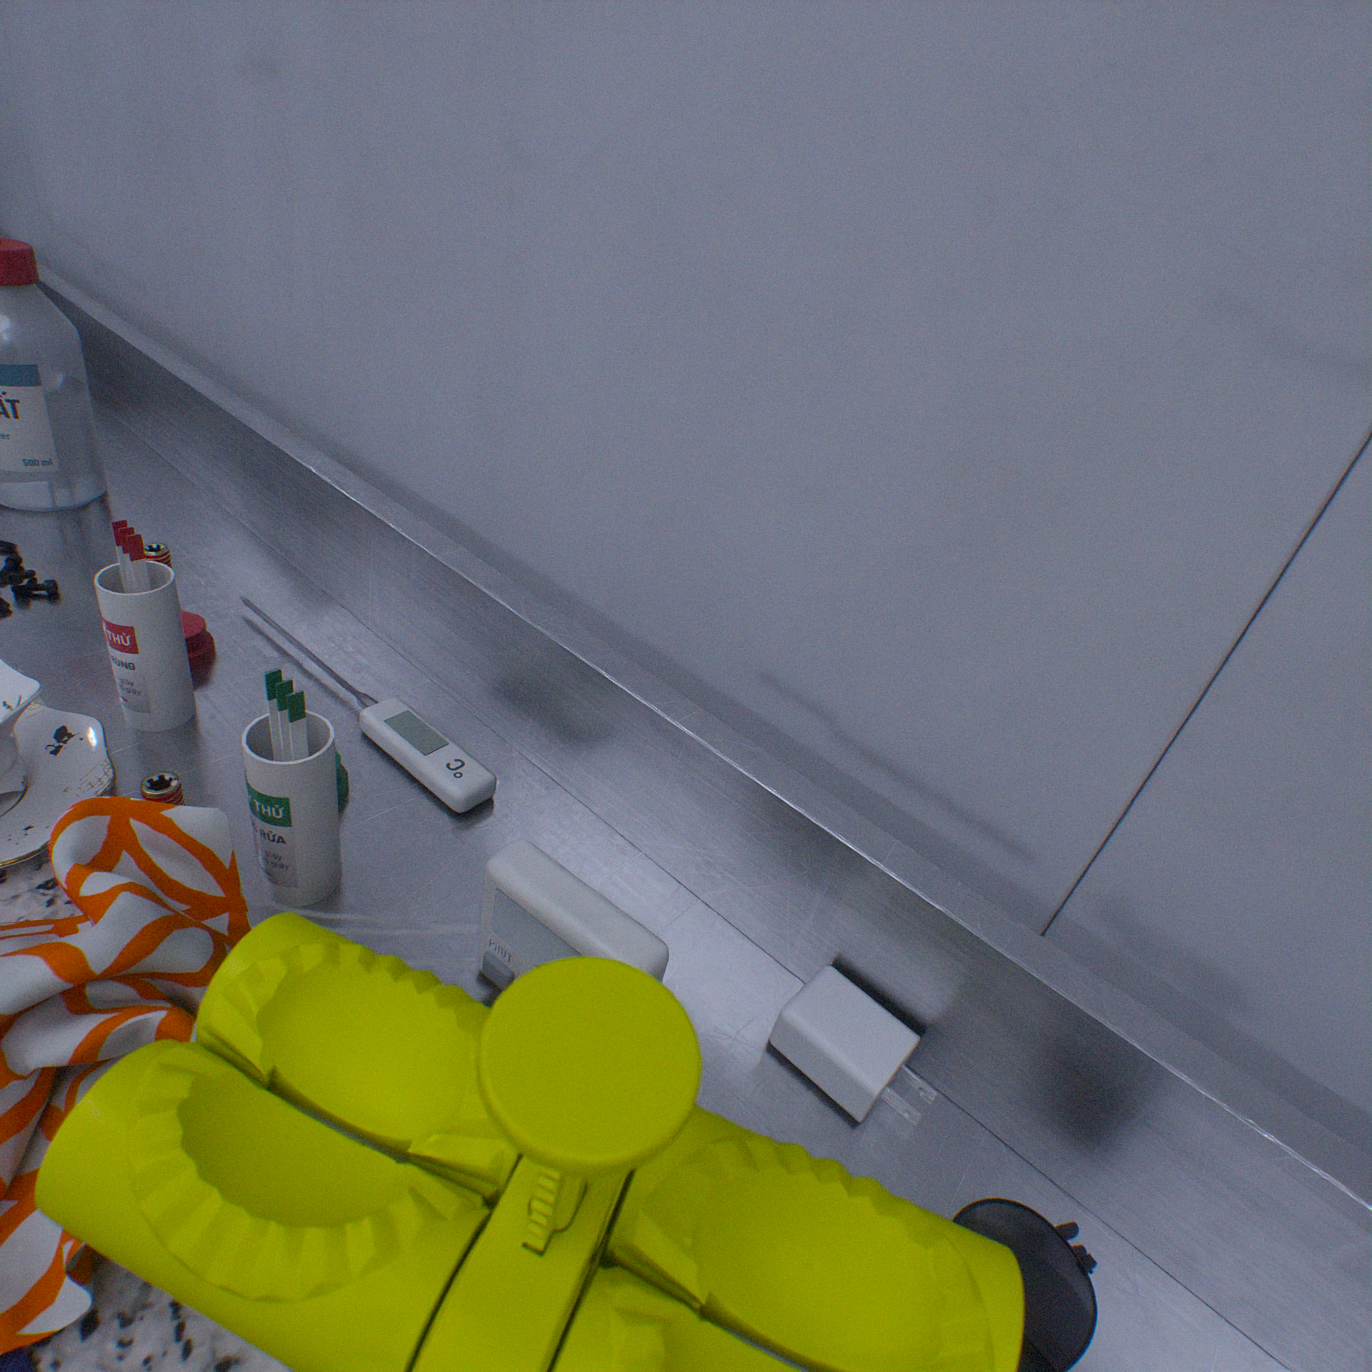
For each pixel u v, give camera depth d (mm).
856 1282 173
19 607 468
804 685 398
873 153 297
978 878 369
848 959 340
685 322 374
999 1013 300
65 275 864
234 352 666
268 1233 153
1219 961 310
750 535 390
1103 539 290
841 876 328
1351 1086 292
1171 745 298
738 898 373
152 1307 225
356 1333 146
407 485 563
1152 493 275
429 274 478
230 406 559
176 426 617
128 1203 156
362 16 444
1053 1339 246
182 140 613
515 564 513
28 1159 246
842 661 379
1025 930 301
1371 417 231
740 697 427
